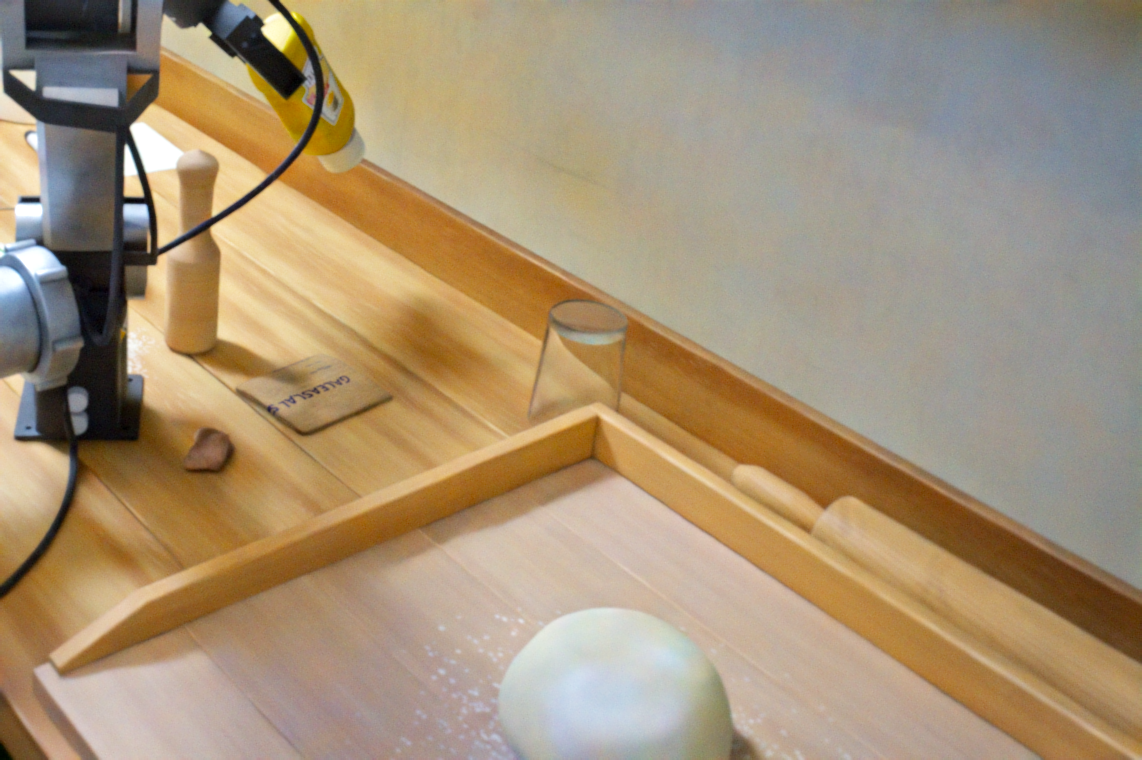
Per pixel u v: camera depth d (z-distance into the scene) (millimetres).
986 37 918
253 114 1576
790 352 1081
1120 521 903
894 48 970
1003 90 915
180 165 1146
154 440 1078
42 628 879
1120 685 840
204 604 871
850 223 1021
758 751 812
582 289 1221
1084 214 888
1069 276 902
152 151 1601
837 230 1030
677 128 1130
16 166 1532
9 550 945
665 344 1157
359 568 931
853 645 904
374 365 1210
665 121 1139
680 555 974
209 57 1658
